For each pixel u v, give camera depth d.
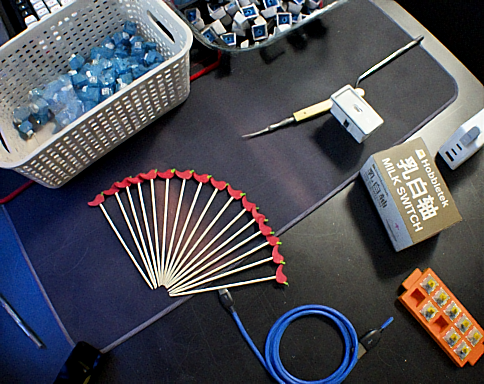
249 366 0.361
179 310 0.381
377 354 0.361
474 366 0.350
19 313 0.378
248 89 0.465
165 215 0.409
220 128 0.447
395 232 0.381
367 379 0.352
